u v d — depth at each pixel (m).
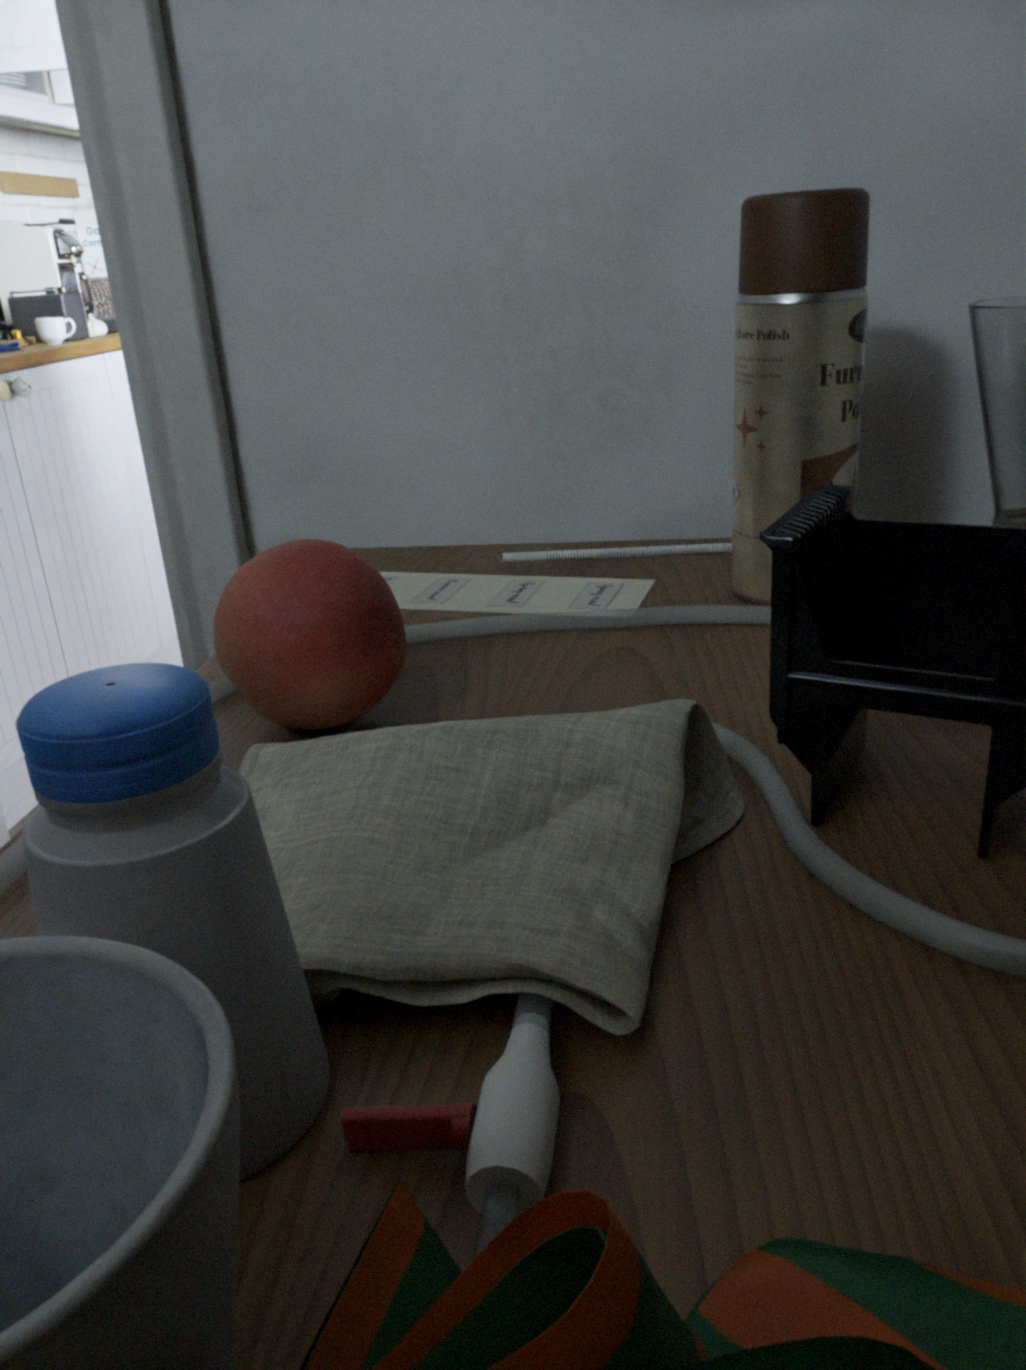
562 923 0.285
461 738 0.346
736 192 0.643
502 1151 0.217
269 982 0.234
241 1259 0.217
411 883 0.310
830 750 0.363
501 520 0.741
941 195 0.629
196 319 0.696
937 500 0.696
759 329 0.526
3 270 2.594
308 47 0.644
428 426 0.722
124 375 2.566
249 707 0.491
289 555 0.432
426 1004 0.272
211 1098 0.132
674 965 0.297
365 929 0.289
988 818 0.330
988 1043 0.261
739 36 0.612
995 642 0.380
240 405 0.735
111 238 0.684
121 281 0.694
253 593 0.423
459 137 0.652
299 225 0.684
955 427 0.677
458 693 0.491
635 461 0.712
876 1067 0.256
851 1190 0.224
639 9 0.614
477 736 0.345
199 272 0.696
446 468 0.732
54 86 2.767
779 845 0.351
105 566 2.475
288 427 0.736
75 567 2.350
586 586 0.629
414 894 0.306
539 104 0.639
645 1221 0.220
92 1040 0.167
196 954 0.218
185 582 0.773
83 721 0.205
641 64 0.624
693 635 0.543
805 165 0.633
